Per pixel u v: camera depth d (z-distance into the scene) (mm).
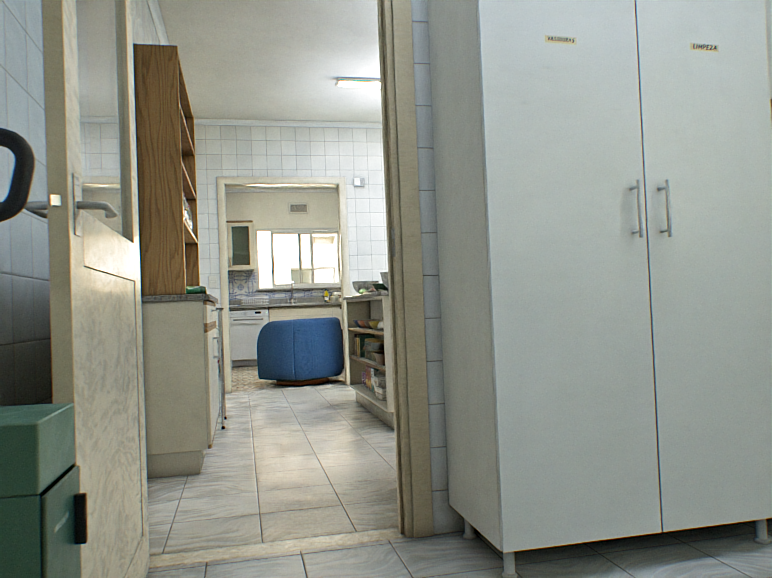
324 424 4511
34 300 1571
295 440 3995
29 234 1551
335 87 5738
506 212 1834
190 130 4428
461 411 2102
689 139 1969
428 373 2268
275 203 10381
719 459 1957
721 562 1924
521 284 1837
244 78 5426
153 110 3249
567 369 1860
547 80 1874
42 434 907
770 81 2217
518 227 1841
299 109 6323
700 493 1939
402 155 2258
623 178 1917
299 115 6518
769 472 1993
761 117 2027
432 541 2192
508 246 1833
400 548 2140
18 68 1515
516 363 1827
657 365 1922
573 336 1867
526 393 1830
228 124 6576
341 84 5499
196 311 3263
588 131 1897
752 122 2019
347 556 2090
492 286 1819
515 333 1829
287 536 2299
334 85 5686
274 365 6806
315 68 5267
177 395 3231
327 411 5080
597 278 1889
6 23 1445
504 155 1839
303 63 5150
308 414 4972
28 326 1519
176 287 3246
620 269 1906
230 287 10190
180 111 3459
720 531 2174
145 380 3201
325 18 4370
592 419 1871
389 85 2268
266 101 6042
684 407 1937
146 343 3208
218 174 6546
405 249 2250
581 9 1905
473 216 1932
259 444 3919
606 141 1909
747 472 1976
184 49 4784
